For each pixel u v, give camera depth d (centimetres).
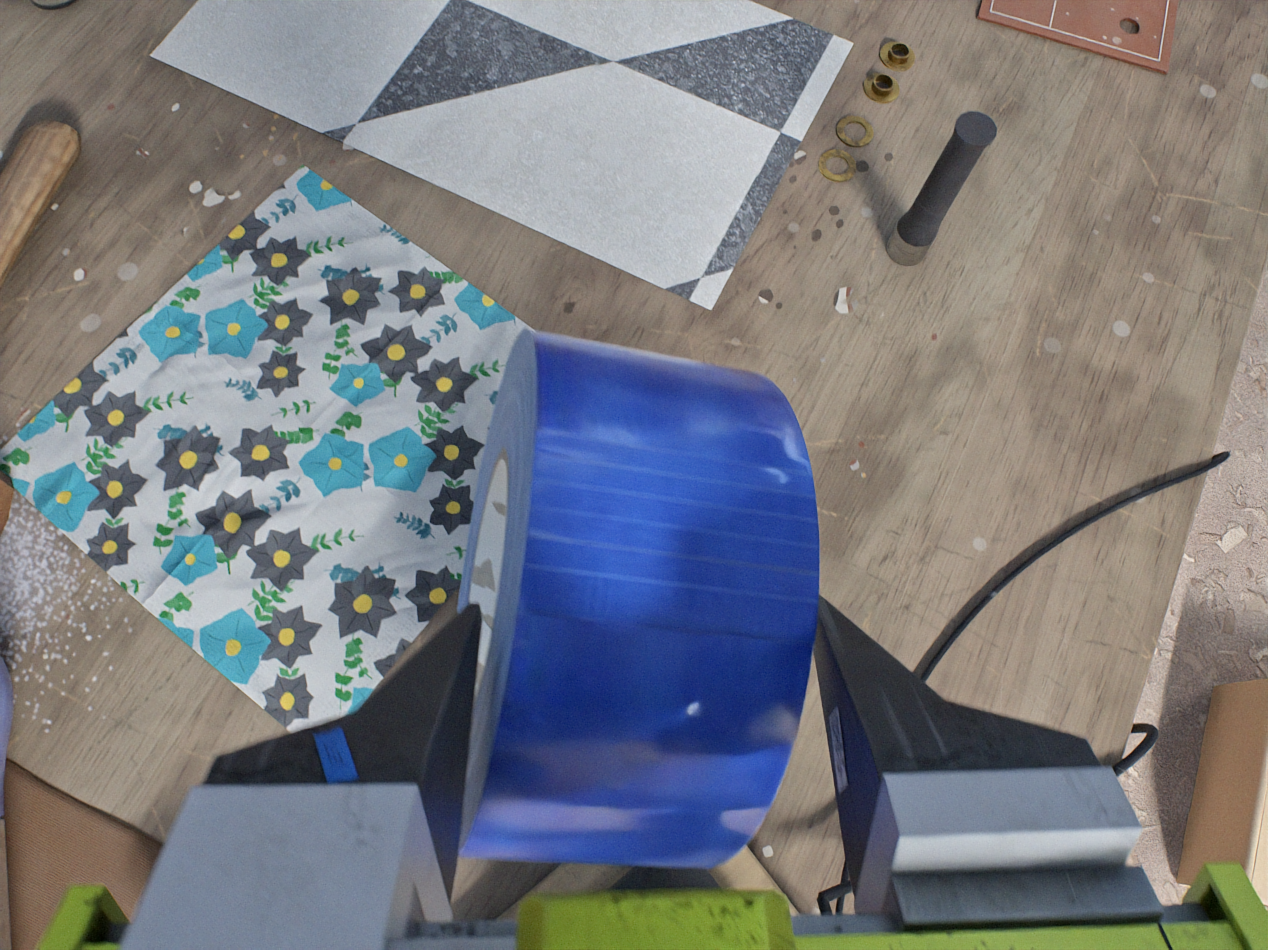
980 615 53.3
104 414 55.7
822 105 65.2
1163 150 64.9
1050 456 56.7
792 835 49.0
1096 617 53.5
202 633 51.5
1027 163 64.1
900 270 60.8
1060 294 60.6
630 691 18.3
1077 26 68.1
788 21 67.5
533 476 18.4
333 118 63.4
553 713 18.0
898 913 13.7
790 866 48.5
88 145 62.3
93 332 57.6
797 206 62.3
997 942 13.2
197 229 60.3
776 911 11.5
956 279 60.8
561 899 11.5
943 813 13.7
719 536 19.1
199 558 52.9
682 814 19.7
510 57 65.6
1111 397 58.2
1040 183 63.6
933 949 13.1
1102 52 67.4
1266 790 113.4
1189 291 61.0
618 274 60.1
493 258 60.2
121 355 57.0
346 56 65.2
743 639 18.8
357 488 54.6
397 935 13.0
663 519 18.8
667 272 60.1
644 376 21.5
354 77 64.6
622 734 18.5
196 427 55.5
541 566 17.8
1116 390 58.4
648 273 60.0
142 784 48.8
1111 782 14.1
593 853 20.7
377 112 63.7
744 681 18.8
